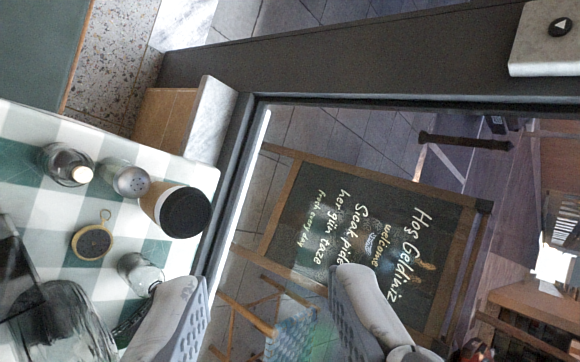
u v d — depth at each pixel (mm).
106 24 998
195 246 516
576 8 368
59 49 567
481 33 464
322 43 662
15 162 329
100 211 396
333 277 91
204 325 88
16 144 326
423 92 500
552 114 412
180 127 909
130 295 450
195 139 747
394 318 73
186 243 502
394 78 538
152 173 438
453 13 497
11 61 524
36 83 552
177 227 367
